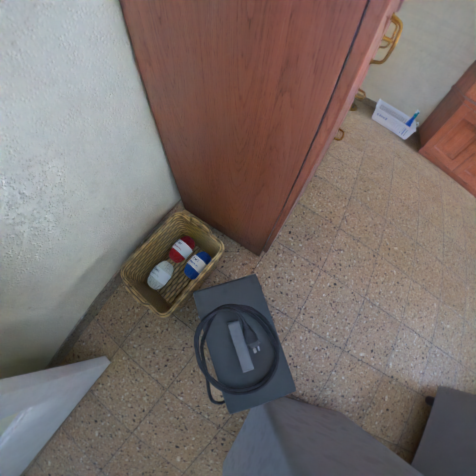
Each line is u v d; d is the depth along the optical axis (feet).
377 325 2.112
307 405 1.642
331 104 0.636
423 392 1.628
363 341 2.035
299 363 1.967
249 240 2.311
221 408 1.747
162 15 0.613
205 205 2.274
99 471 1.263
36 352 1.407
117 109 1.124
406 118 4.075
